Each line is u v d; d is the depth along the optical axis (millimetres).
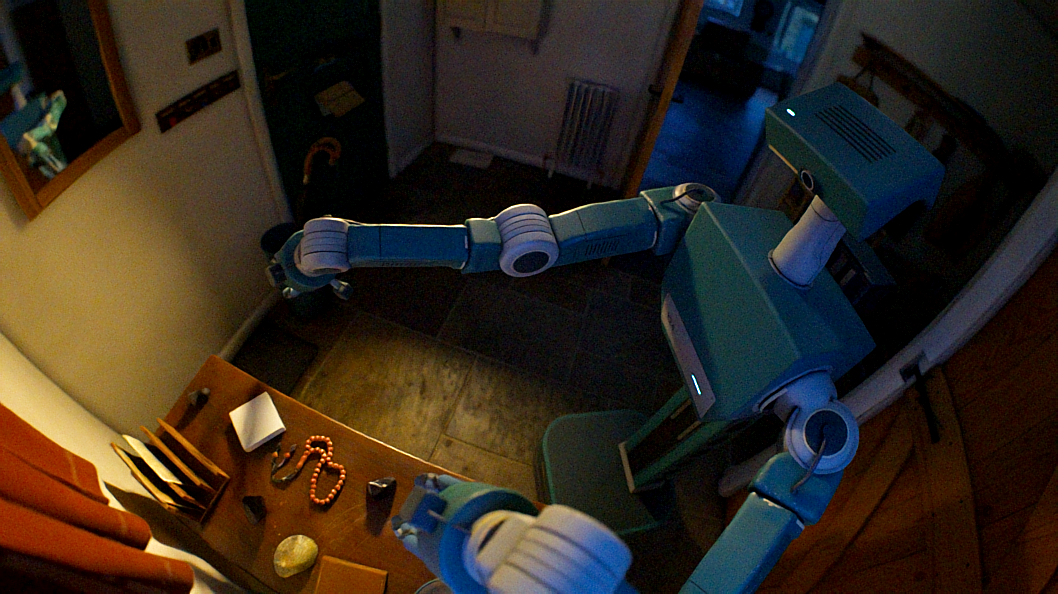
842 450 338
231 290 1468
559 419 1319
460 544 264
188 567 205
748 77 5166
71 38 438
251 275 1571
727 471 1452
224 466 582
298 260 550
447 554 257
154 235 1003
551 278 2116
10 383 334
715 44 5308
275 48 1209
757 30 4848
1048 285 284
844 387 1834
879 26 1279
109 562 117
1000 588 201
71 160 598
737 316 481
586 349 1840
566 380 1719
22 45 314
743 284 468
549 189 2682
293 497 577
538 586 180
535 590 178
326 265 497
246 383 698
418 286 1969
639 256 2333
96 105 613
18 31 287
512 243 587
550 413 1606
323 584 481
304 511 566
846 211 301
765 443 1587
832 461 341
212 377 690
